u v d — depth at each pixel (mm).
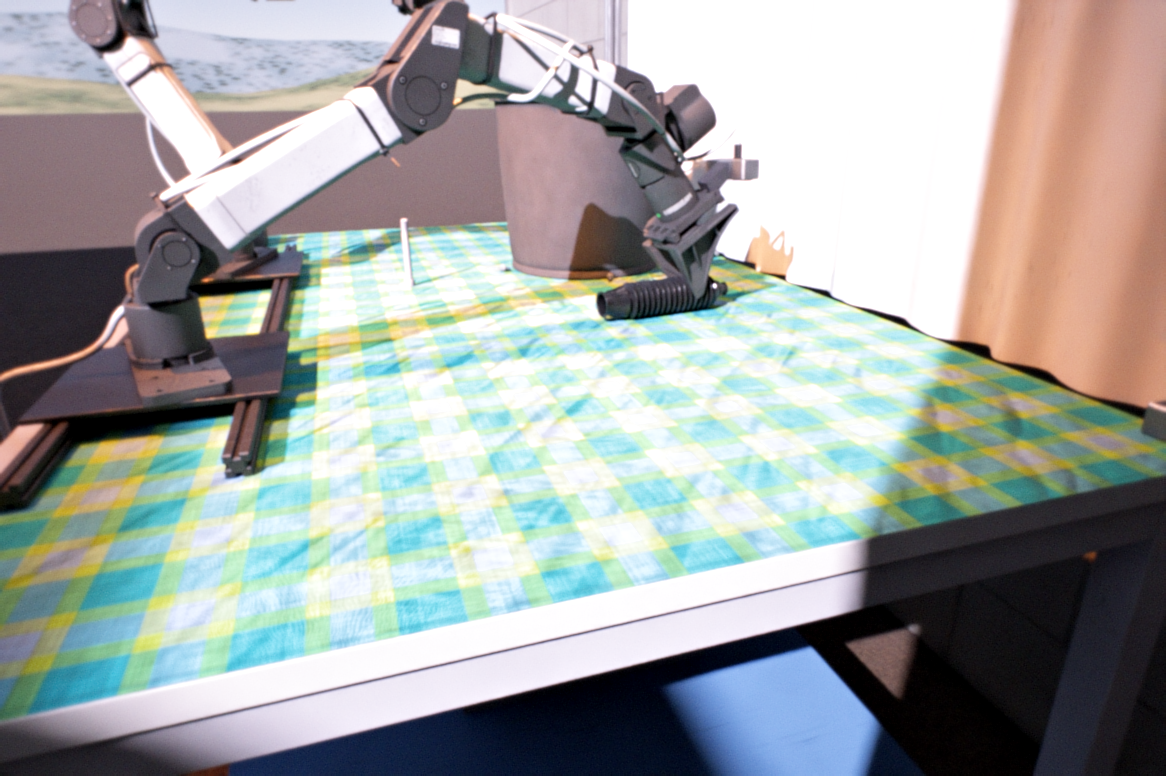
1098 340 674
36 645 381
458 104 763
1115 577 620
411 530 480
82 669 364
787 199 1140
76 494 529
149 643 381
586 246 1130
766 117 1177
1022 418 639
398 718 414
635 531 477
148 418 657
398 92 687
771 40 1137
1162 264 626
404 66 683
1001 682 1255
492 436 615
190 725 376
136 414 666
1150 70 608
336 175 703
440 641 394
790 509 501
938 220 845
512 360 796
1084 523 548
